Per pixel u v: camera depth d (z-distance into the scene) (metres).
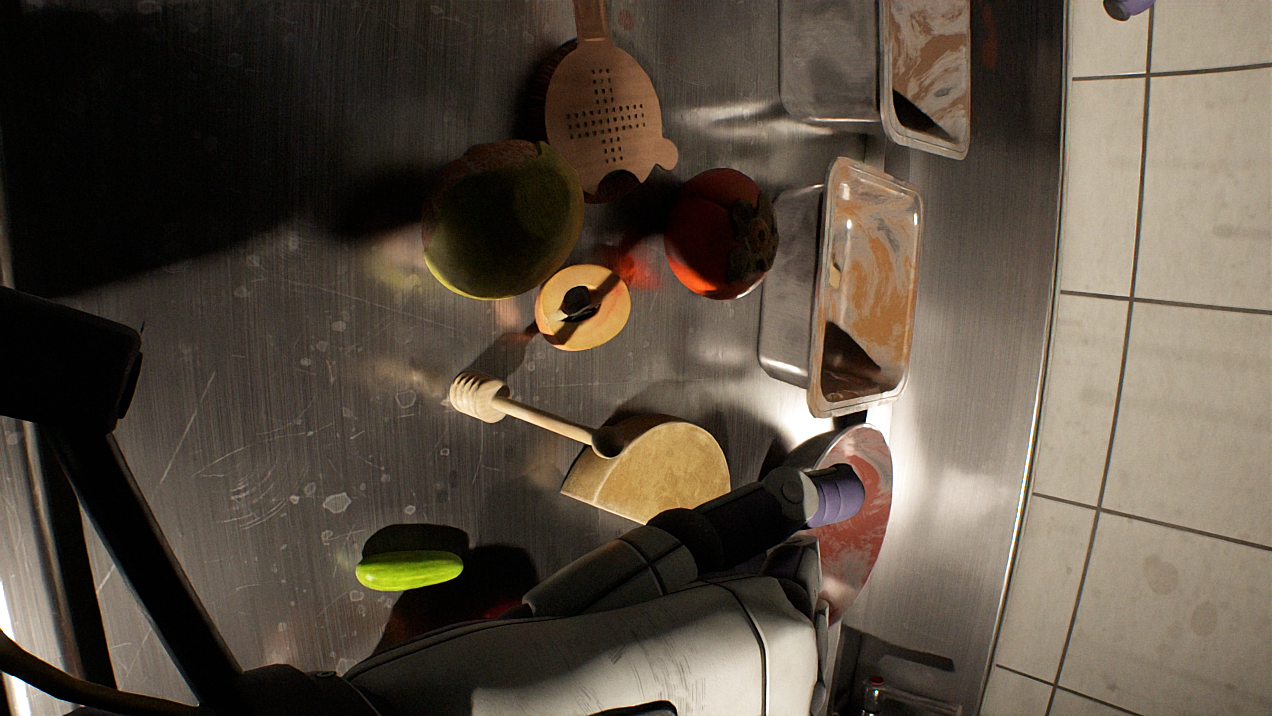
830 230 0.427
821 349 0.439
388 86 0.274
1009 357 0.603
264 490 0.261
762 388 0.512
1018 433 0.603
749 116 0.455
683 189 0.390
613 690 0.120
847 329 0.570
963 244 0.623
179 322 0.228
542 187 0.265
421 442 0.314
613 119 0.348
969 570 0.647
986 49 0.579
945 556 0.665
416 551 0.309
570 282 0.345
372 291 0.286
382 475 0.301
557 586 0.141
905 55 0.509
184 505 0.237
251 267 0.246
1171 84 0.492
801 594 0.154
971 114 0.599
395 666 0.114
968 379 0.634
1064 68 0.537
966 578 0.650
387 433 0.300
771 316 0.476
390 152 0.281
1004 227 0.593
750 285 0.404
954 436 0.649
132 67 0.202
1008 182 0.584
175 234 0.222
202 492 0.242
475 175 0.254
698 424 0.462
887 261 0.544
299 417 0.269
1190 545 0.516
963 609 0.654
